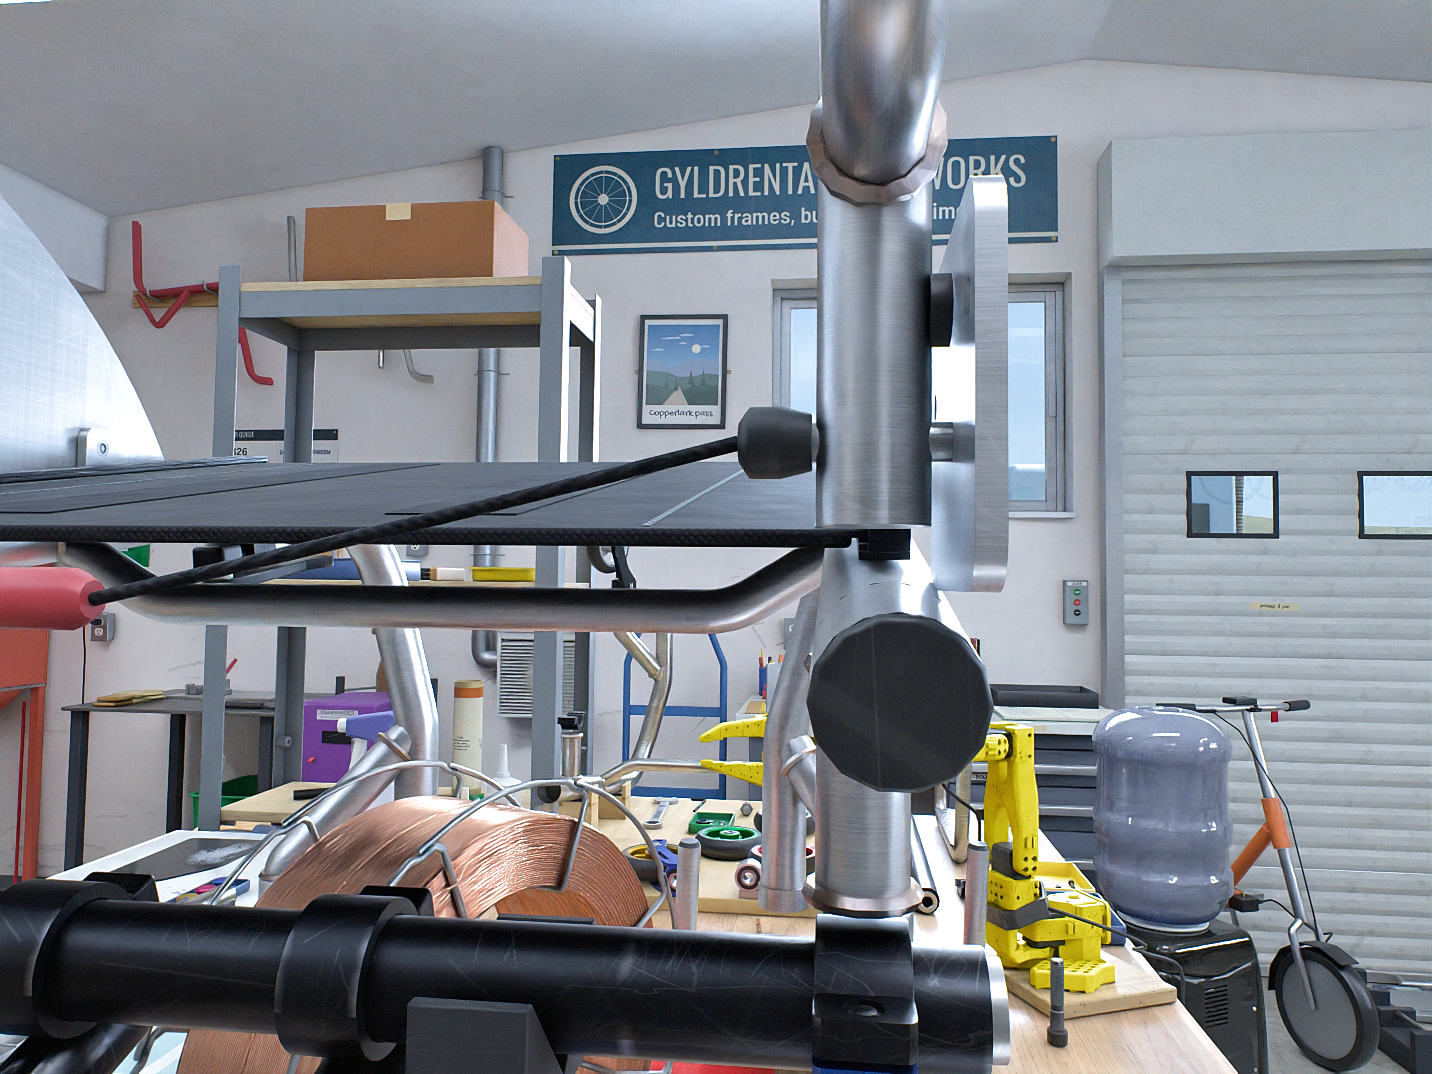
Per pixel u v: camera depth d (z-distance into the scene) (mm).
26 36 2931
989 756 978
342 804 725
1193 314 3636
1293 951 2842
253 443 4050
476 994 260
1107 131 3722
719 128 3896
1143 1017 956
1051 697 3365
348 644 3962
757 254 3853
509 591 439
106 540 262
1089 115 3733
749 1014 251
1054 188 3732
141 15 2892
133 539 261
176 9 2883
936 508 220
